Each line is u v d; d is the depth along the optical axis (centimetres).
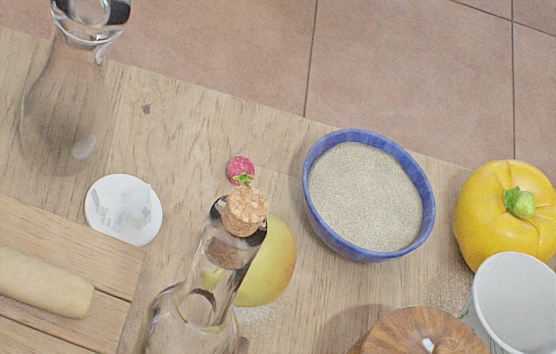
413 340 81.4
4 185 92.2
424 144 222.9
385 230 96.3
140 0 220.4
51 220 88.3
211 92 102.9
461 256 101.8
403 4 240.3
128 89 100.5
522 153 229.1
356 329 95.0
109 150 96.8
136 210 94.1
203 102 102.1
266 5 229.0
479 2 247.3
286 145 102.4
